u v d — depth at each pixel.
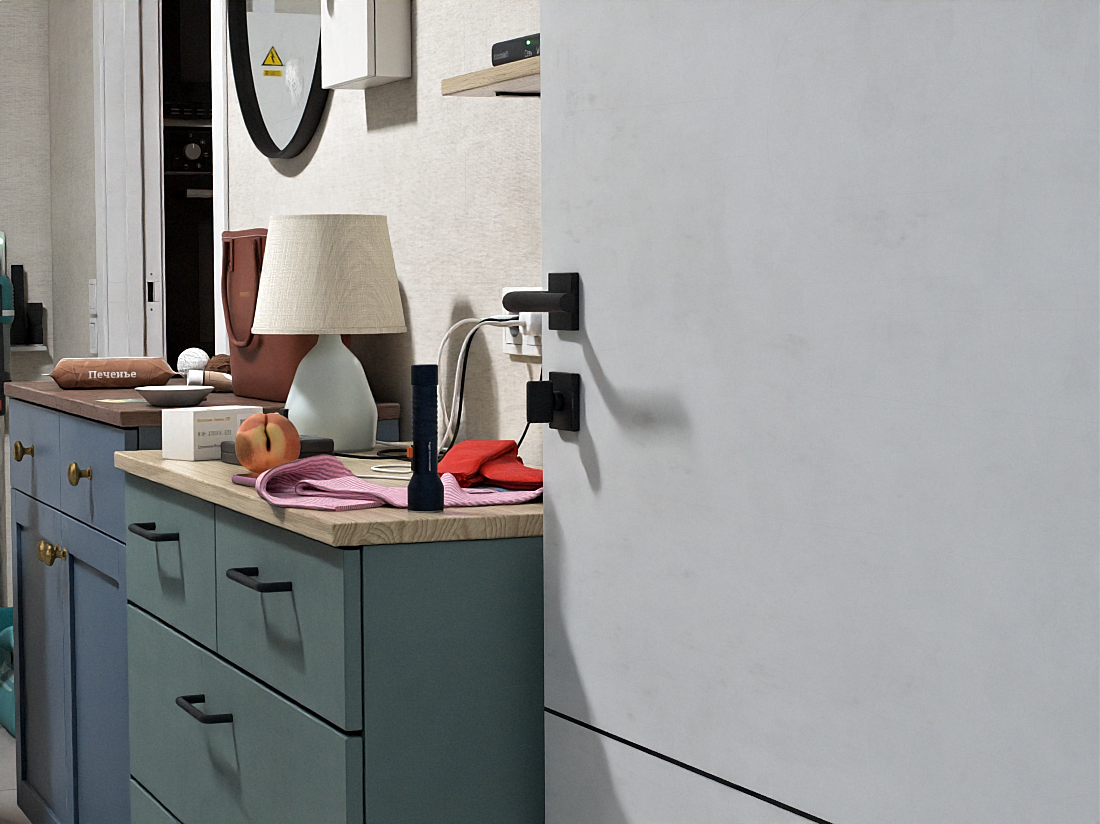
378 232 2.955
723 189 1.807
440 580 2.145
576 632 2.084
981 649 1.504
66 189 5.612
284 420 2.638
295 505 2.235
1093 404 1.389
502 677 2.173
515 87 2.426
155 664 2.868
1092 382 1.390
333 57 3.299
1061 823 1.430
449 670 2.153
